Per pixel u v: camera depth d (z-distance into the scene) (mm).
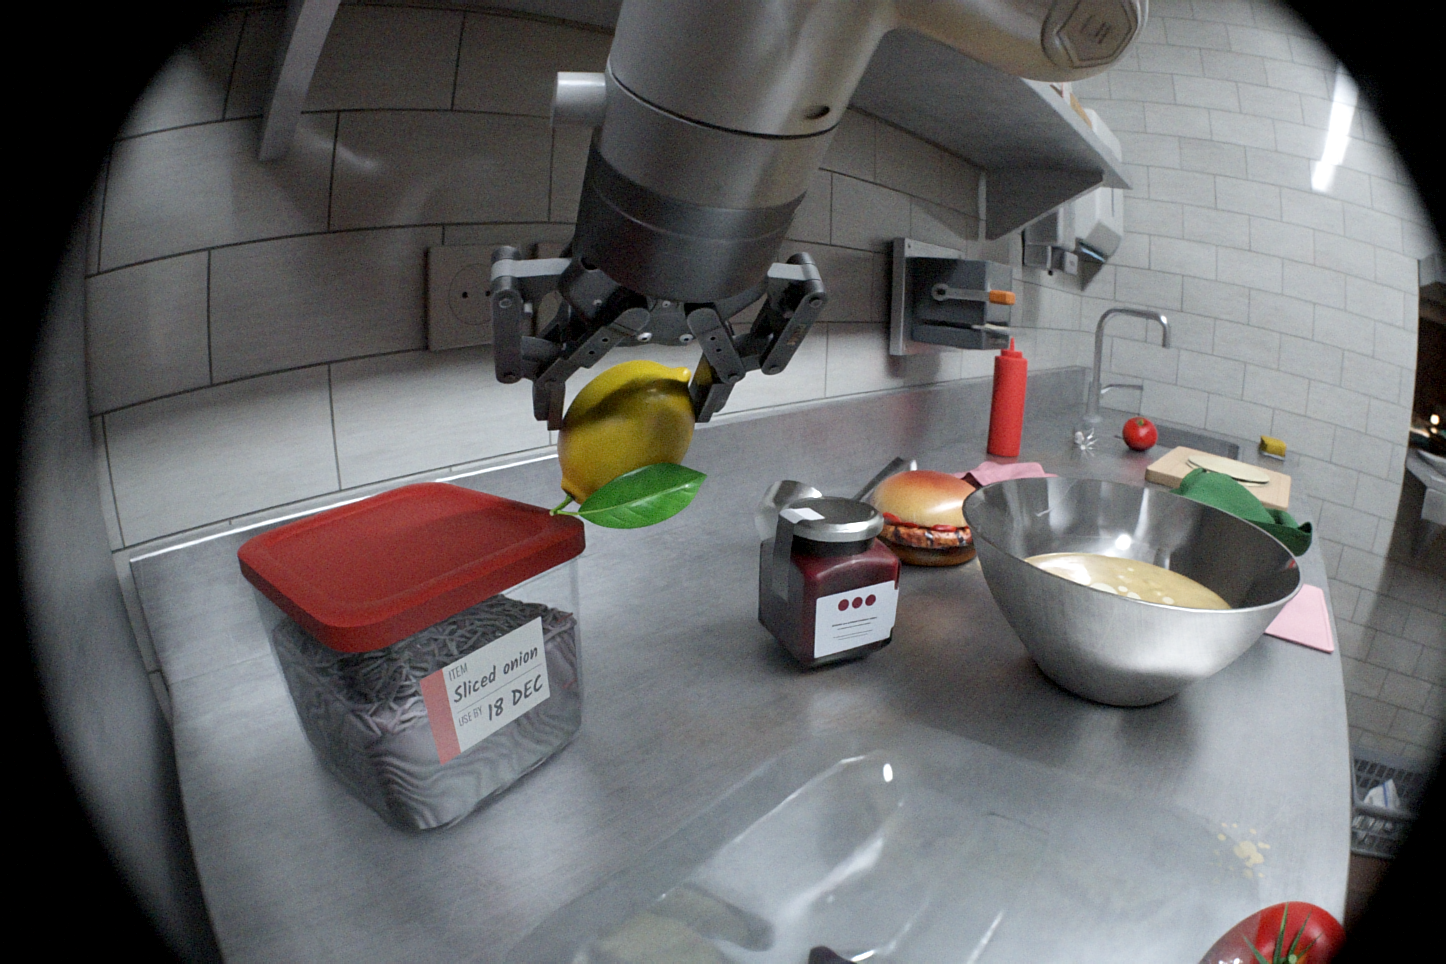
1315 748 296
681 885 259
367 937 198
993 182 1060
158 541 335
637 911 242
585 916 236
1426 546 953
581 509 318
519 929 223
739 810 309
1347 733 300
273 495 408
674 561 609
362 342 438
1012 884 251
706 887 258
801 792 323
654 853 277
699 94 150
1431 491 825
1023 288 1307
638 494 314
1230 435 1425
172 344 318
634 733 367
